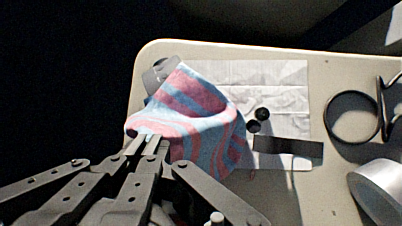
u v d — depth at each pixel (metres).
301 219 0.377
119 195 0.079
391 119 0.385
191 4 0.604
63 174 0.101
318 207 0.377
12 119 1.208
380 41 0.460
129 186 0.084
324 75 0.400
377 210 0.348
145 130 0.163
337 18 1.155
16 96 1.221
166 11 1.218
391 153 0.379
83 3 1.254
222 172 0.352
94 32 1.232
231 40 0.848
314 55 0.405
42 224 0.063
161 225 0.073
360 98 0.392
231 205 0.081
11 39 1.258
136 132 0.177
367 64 0.397
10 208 0.086
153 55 0.424
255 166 0.390
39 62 1.233
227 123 0.264
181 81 0.271
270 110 0.398
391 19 0.439
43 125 1.194
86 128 1.177
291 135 0.392
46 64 1.230
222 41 0.870
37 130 1.193
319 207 0.377
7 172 1.179
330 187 0.379
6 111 1.215
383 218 0.338
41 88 1.217
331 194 0.378
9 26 1.267
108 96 1.188
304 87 0.399
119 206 0.073
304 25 0.657
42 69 1.228
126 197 0.078
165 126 0.183
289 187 0.384
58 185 0.099
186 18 0.696
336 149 0.385
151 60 0.423
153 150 0.129
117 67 1.202
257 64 0.409
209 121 0.237
